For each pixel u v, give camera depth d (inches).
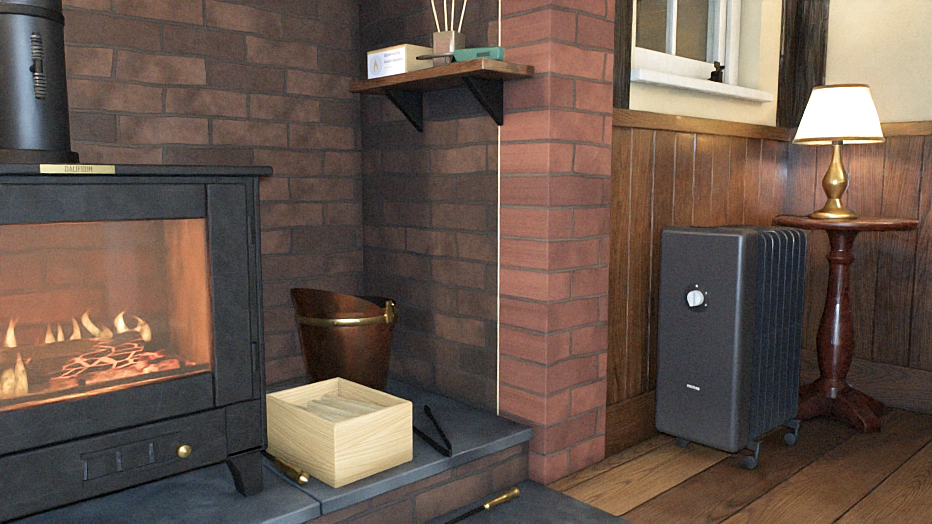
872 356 91.87
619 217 72.25
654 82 72.20
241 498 52.06
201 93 71.63
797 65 95.48
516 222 66.76
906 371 88.57
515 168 66.33
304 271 81.30
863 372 92.31
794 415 76.05
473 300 72.22
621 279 73.39
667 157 77.41
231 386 48.53
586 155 66.82
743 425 67.63
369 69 72.81
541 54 62.91
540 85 63.27
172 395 45.83
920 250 86.81
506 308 68.63
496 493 64.84
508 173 67.05
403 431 58.17
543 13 62.38
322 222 82.37
